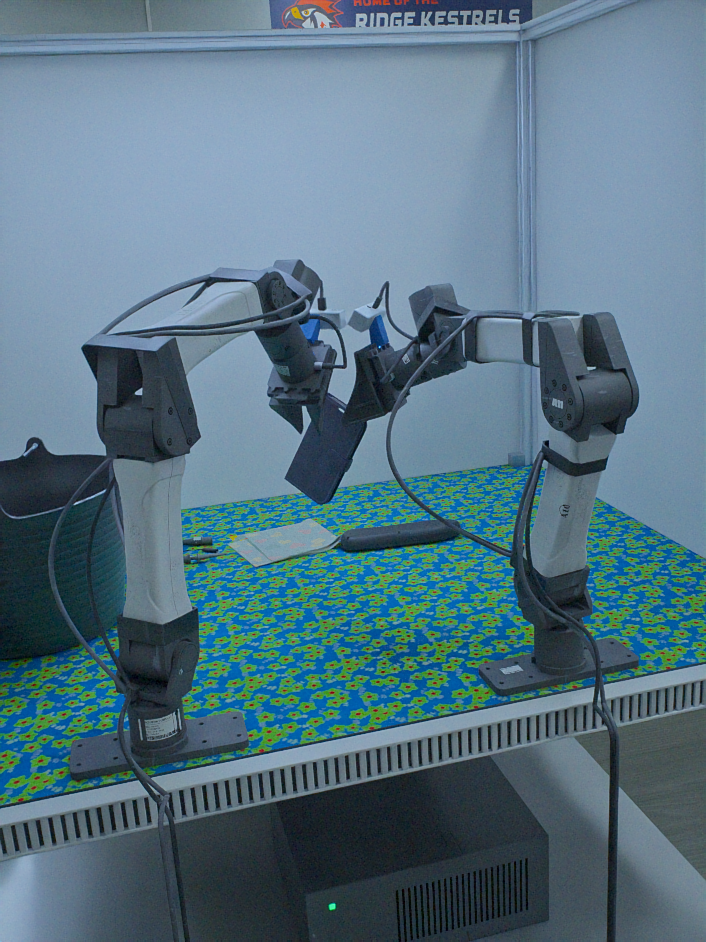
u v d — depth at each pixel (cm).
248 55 175.5
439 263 195.5
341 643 132.1
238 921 161.0
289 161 182.3
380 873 146.0
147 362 98.2
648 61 150.6
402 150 187.5
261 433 194.7
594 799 186.9
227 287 112.9
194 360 105.1
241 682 123.2
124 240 178.0
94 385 183.4
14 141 168.8
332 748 107.7
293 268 123.1
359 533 166.2
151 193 177.1
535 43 186.0
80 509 128.1
